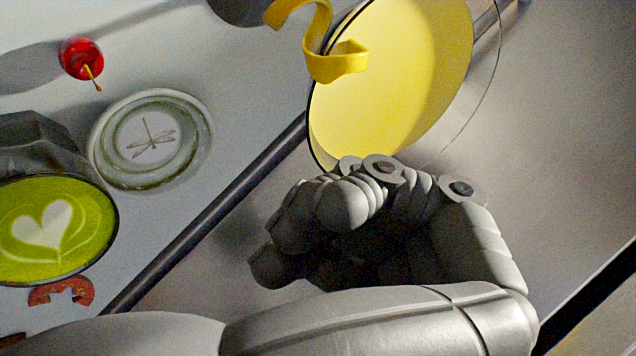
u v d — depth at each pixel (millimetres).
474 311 94
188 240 486
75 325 76
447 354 86
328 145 264
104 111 351
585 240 407
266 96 440
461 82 289
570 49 430
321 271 167
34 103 345
